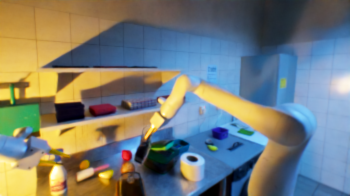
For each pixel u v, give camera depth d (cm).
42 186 94.0
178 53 162.1
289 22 235.7
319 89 213.5
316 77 215.2
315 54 214.9
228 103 46.0
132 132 139.0
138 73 137.7
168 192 88.8
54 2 99.9
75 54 108.9
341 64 196.5
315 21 213.2
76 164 113.1
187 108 176.0
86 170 100.9
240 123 215.5
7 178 93.7
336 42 198.9
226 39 207.5
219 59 202.3
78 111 89.3
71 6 105.3
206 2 180.0
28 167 52.9
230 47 214.2
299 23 226.6
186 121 176.7
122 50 127.8
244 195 124.8
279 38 246.7
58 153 59.4
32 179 100.6
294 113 34.2
